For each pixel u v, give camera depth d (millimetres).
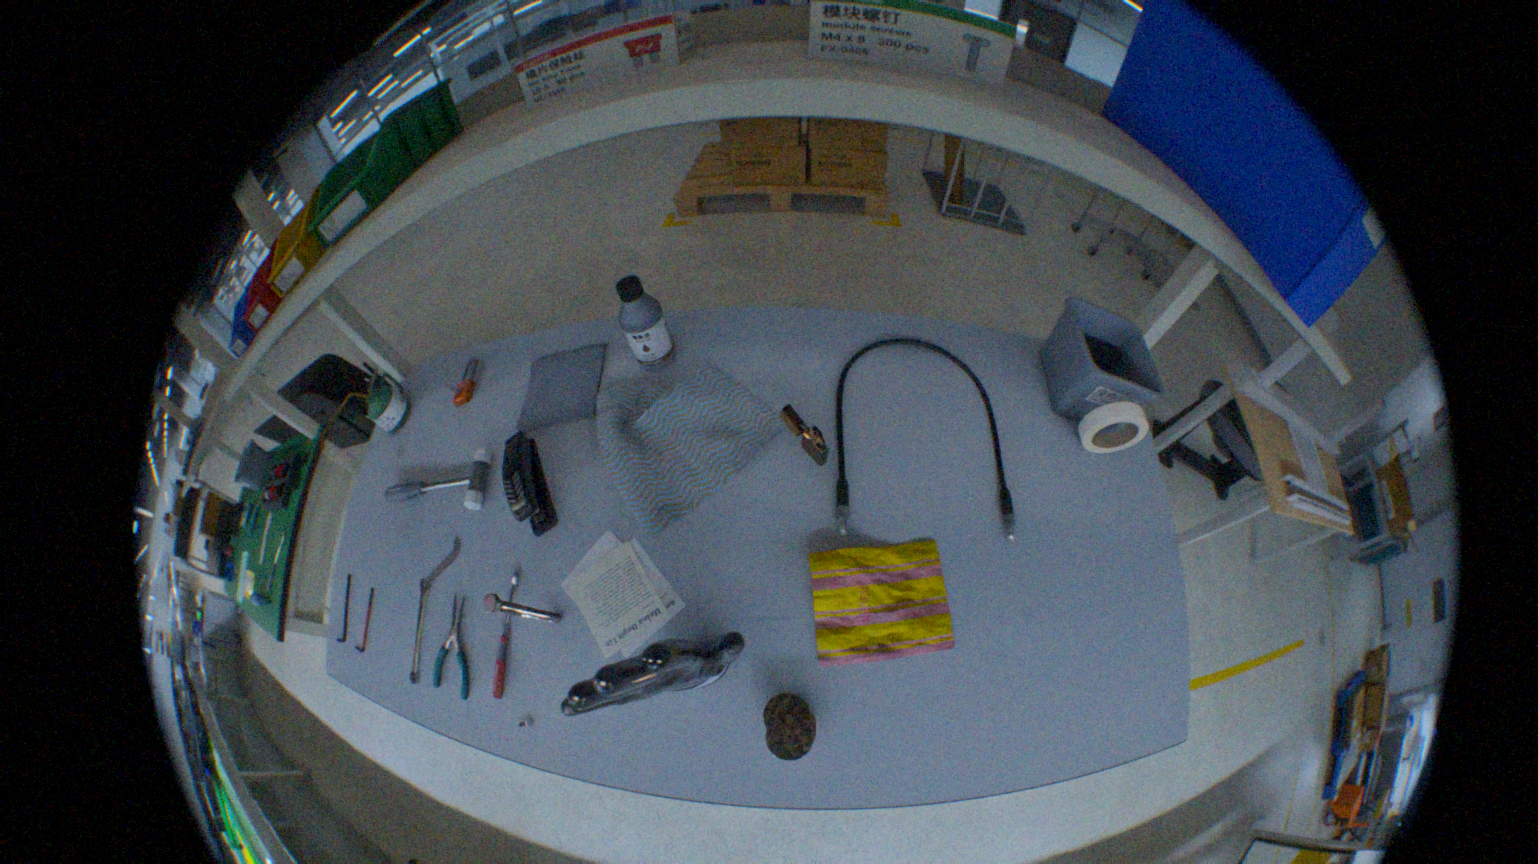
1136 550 476
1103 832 983
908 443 513
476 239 1950
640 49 104
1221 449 1155
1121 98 120
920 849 1016
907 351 557
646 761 405
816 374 542
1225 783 963
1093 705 418
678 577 464
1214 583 1243
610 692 200
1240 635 1168
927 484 498
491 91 139
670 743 412
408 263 2020
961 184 1693
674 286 1616
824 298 1584
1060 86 153
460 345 1582
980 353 562
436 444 521
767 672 436
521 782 1044
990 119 103
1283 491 568
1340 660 1026
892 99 104
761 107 112
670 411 506
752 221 1773
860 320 573
